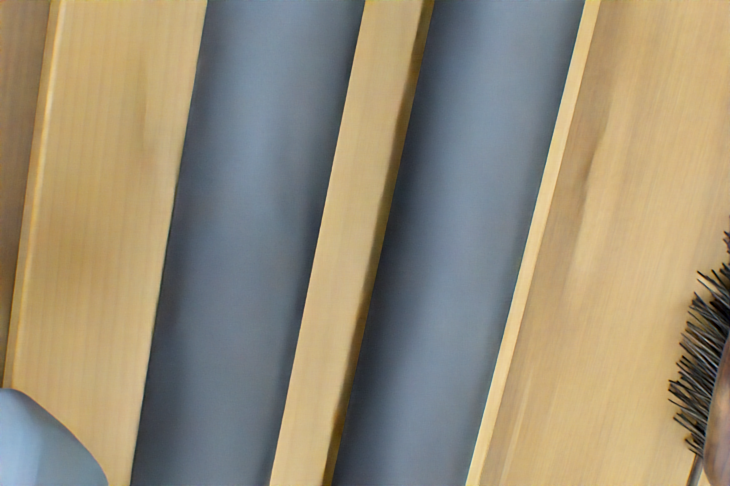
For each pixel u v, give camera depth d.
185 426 0.572
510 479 0.722
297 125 0.531
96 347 0.612
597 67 0.649
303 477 0.667
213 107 0.534
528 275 0.661
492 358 0.600
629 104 0.661
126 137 0.581
